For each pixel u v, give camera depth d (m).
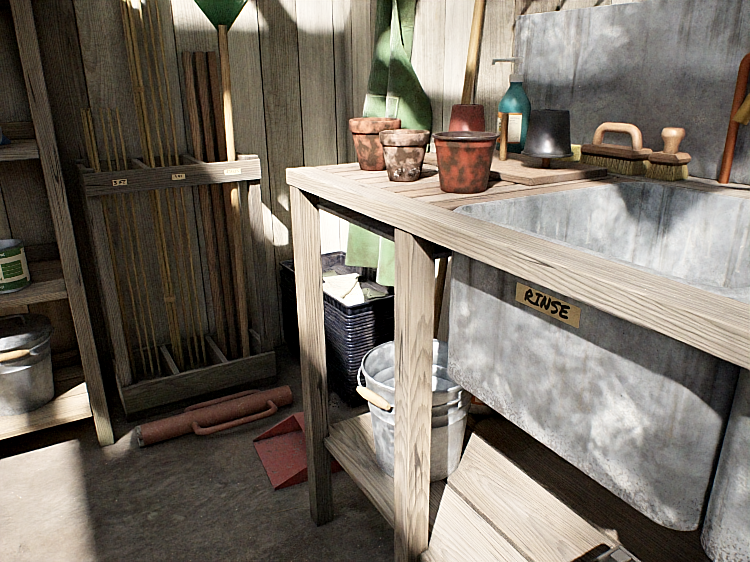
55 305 1.893
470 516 1.098
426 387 0.903
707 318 0.445
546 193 0.899
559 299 0.652
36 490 1.543
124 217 1.921
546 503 1.129
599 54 1.154
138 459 1.666
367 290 2.041
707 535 0.547
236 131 2.022
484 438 1.337
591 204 0.947
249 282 2.214
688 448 0.549
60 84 1.719
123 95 1.813
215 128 1.939
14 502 1.498
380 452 1.211
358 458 1.268
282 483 1.542
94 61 1.746
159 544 1.363
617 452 0.619
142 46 1.799
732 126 0.940
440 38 1.637
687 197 0.923
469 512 1.108
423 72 1.735
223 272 2.062
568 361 0.657
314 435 1.325
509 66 1.426
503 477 1.203
